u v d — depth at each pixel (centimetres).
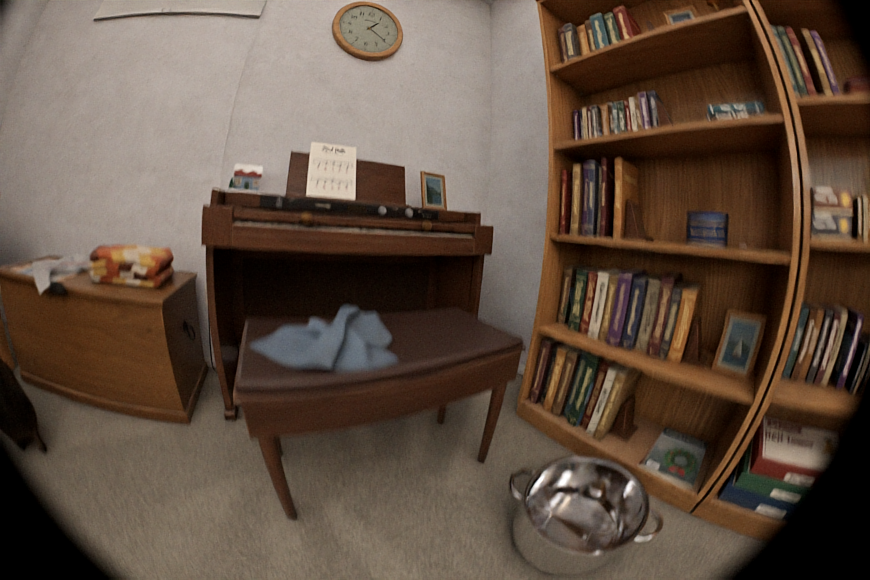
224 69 95.8
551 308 93.7
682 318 51.6
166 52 79.5
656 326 58.6
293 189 106.8
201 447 50.2
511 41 147.4
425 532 39.8
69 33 41.4
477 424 87.9
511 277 144.1
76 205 62.4
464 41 155.2
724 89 48.1
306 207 95.3
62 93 48.9
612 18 69.3
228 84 97.8
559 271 94.4
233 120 101.0
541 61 127.4
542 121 129.2
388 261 131.8
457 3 152.0
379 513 45.2
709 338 52.1
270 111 108.6
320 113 119.5
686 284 59.9
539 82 129.8
